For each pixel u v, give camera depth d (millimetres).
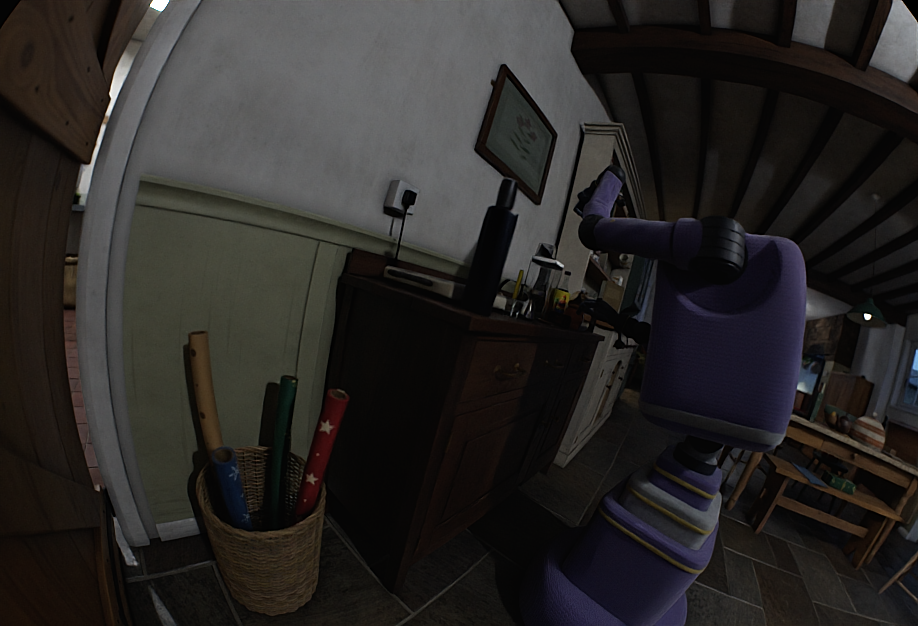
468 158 1027
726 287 474
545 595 652
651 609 491
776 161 1418
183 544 540
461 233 1137
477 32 807
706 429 480
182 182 407
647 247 552
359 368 761
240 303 608
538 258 1026
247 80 427
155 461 495
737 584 770
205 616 392
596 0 951
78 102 124
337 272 791
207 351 476
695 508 538
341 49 541
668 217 3594
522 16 919
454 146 956
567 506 1323
